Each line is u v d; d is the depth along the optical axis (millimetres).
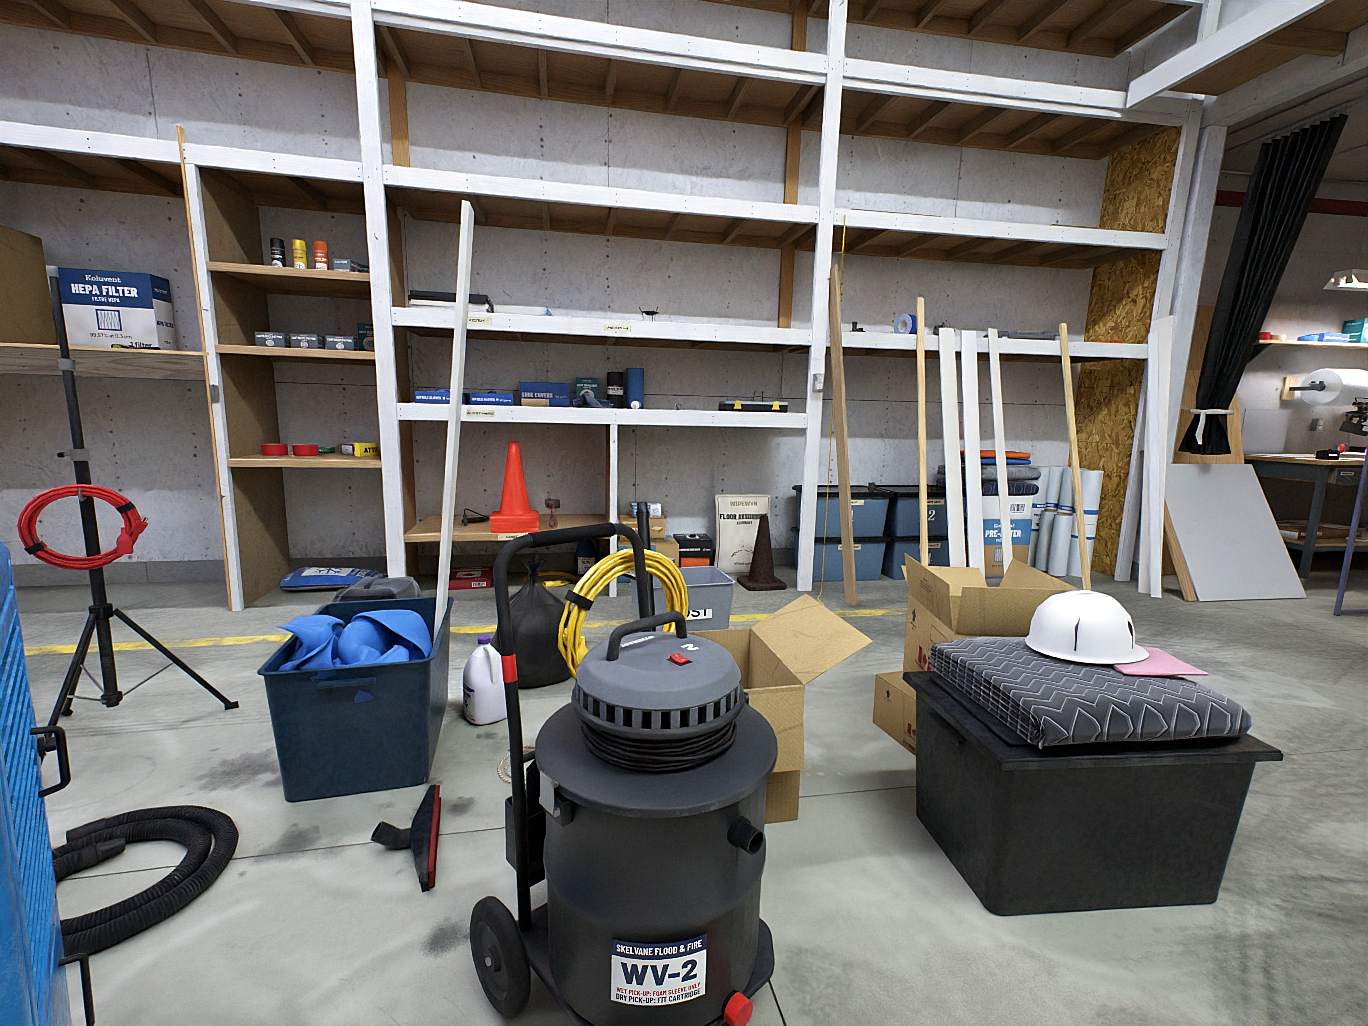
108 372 3110
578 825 1018
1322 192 5018
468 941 1351
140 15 3315
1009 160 4493
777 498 4575
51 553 1970
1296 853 1711
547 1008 1208
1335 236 5107
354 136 3708
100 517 3781
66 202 3510
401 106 3695
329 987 1246
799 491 4338
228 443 3286
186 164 3033
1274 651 3187
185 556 3898
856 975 1293
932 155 4382
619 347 4187
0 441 3631
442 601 2077
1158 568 4051
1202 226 4102
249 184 3514
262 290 3700
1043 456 4939
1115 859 1456
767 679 1975
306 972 1277
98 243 3564
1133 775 1410
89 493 1986
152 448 3772
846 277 4404
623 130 3978
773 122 4105
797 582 4019
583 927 1044
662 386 4283
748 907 1103
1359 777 2088
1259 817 1856
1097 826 1429
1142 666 1543
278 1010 1201
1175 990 1292
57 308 1930
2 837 682
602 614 3460
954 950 1360
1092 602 1591
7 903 689
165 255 3630
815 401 3819
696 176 4105
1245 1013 1252
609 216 3666
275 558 3817
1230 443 4897
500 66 3682
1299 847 1736
